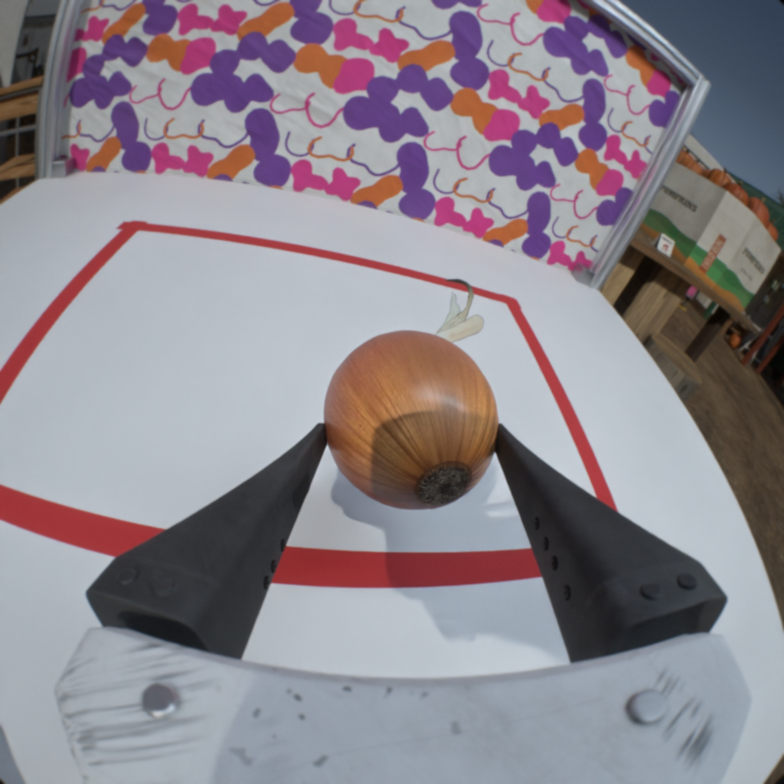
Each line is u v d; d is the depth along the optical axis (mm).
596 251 809
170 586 57
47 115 395
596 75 507
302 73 505
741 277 1296
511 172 672
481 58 502
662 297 1466
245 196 594
